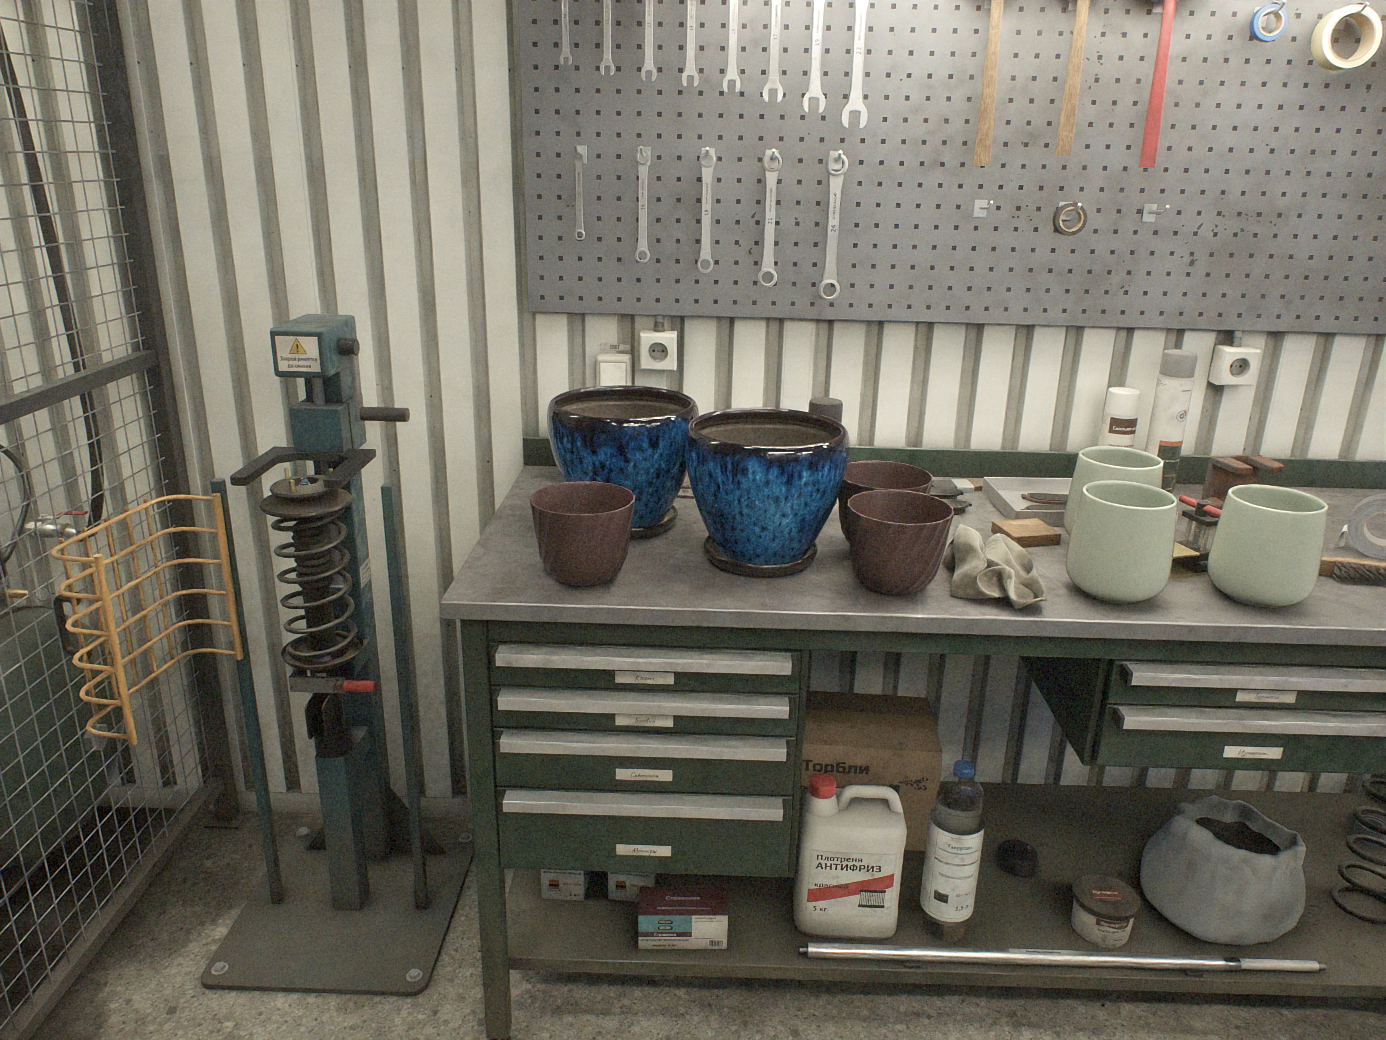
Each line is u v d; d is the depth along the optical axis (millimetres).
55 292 2059
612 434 1626
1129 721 1542
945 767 2387
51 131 1967
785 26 1841
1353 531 1751
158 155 1980
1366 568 1640
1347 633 1483
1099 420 2101
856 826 1798
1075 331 2057
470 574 1592
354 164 1964
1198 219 1938
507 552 1681
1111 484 1584
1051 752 2386
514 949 1834
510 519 1829
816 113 1890
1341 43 1831
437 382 2121
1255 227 1940
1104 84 1862
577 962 1817
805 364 2074
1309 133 1883
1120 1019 1928
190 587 2215
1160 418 1987
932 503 1587
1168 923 1933
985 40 1842
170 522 2165
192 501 2204
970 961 1818
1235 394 2077
